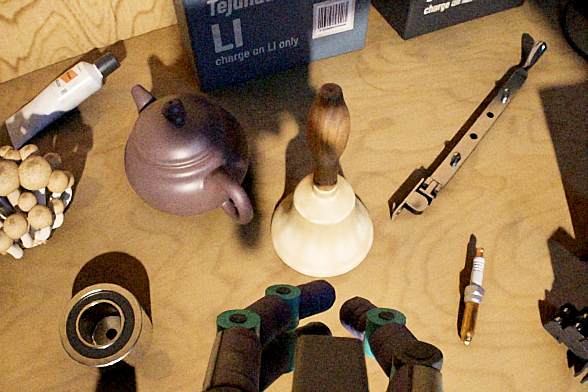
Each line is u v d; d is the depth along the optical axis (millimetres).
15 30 467
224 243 405
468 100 484
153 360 355
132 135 370
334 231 365
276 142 457
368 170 441
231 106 480
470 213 418
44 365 351
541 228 410
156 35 536
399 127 466
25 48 489
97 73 467
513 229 410
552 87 496
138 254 400
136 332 338
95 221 415
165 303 378
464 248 401
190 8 402
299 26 462
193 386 346
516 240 404
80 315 343
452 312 373
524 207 421
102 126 469
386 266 394
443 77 500
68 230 411
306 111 476
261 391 176
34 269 392
